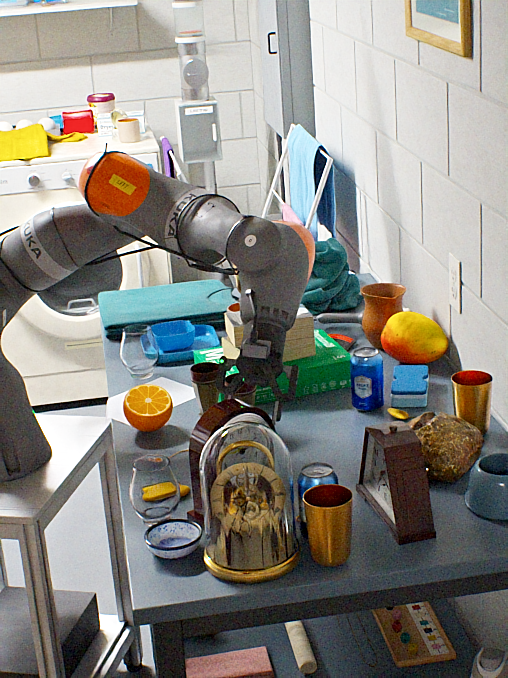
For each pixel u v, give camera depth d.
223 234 2.083
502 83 2.113
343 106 3.417
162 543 1.974
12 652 2.675
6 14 4.547
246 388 2.337
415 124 2.692
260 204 5.262
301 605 1.901
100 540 3.621
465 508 2.030
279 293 2.057
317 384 2.529
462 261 2.467
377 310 2.699
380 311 2.697
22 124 4.565
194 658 2.597
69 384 4.535
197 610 1.826
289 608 1.899
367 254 3.322
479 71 2.225
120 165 2.245
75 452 2.621
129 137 4.365
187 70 4.381
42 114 4.986
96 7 4.589
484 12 2.161
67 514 3.789
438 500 2.062
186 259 2.199
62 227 2.352
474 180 2.329
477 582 1.938
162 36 4.956
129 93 5.013
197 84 4.404
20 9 4.560
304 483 1.920
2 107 4.952
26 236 2.365
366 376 2.389
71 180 4.271
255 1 4.752
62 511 3.810
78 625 2.779
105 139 4.486
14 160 4.231
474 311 2.427
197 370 2.453
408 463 1.939
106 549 3.568
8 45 4.873
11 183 4.241
